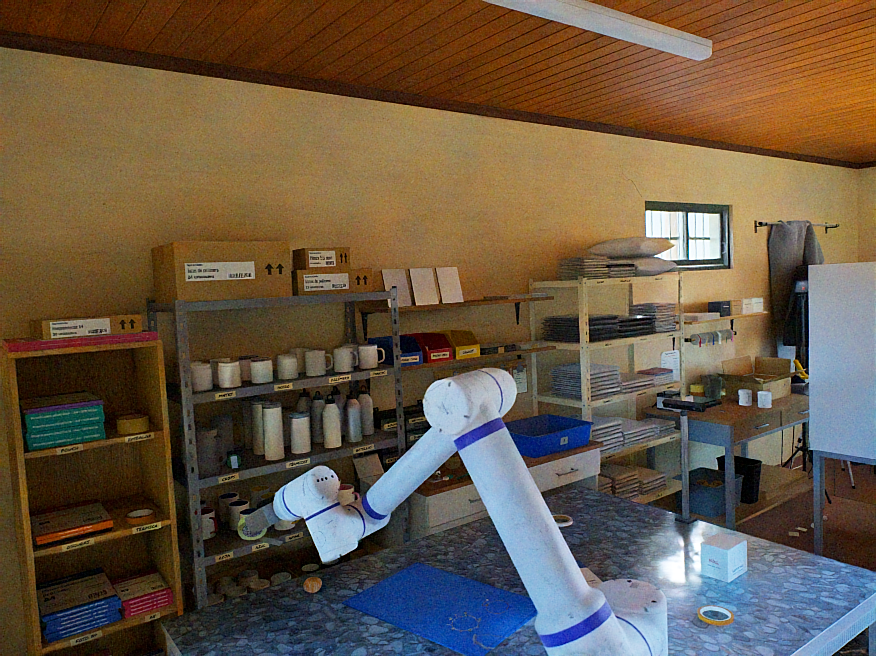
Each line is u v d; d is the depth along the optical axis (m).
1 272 2.308
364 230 3.166
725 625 1.866
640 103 3.685
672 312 3.998
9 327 2.327
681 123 4.242
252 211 2.836
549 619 1.319
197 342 2.715
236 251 2.412
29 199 2.352
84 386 2.448
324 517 1.704
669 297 4.637
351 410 2.750
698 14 2.431
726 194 5.032
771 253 5.406
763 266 5.387
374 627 1.947
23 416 2.063
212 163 2.730
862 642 2.833
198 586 2.326
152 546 2.520
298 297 2.523
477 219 3.580
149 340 2.223
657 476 3.956
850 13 2.493
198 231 2.704
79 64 2.433
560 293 3.981
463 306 3.205
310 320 3.012
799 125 4.478
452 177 3.471
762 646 1.755
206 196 2.719
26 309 2.356
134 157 2.553
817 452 3.389
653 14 2.411
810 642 1.769
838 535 4.310
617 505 2.866
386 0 2.182
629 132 4.303
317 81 2.974
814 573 2.153
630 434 3.788
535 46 2.688
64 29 2.293
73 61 2.421
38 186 2.367
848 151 5.640
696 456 4.892
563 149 3.961
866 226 6.370
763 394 4.289
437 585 2.186
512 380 1.556
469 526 2.705
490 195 3.631
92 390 2.464
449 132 3.451
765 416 4.247
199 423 2.548
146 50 2.527
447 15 2.330
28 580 2.023
